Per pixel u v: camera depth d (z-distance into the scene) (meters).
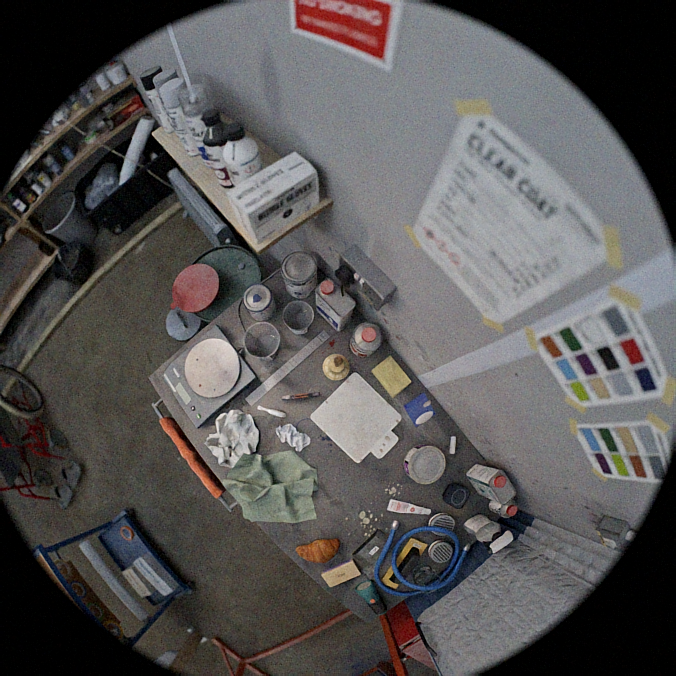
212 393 0.928
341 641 1.516
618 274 0.214
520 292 0.376
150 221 2.097
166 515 1.699
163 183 1.992
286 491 0.899
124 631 1.414
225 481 0.914
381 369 0.995
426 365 0.875
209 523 1.702
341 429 0.965
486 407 0.706
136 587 1.355
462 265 0.452
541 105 0.168
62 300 1.964
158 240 2.087
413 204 0.448
